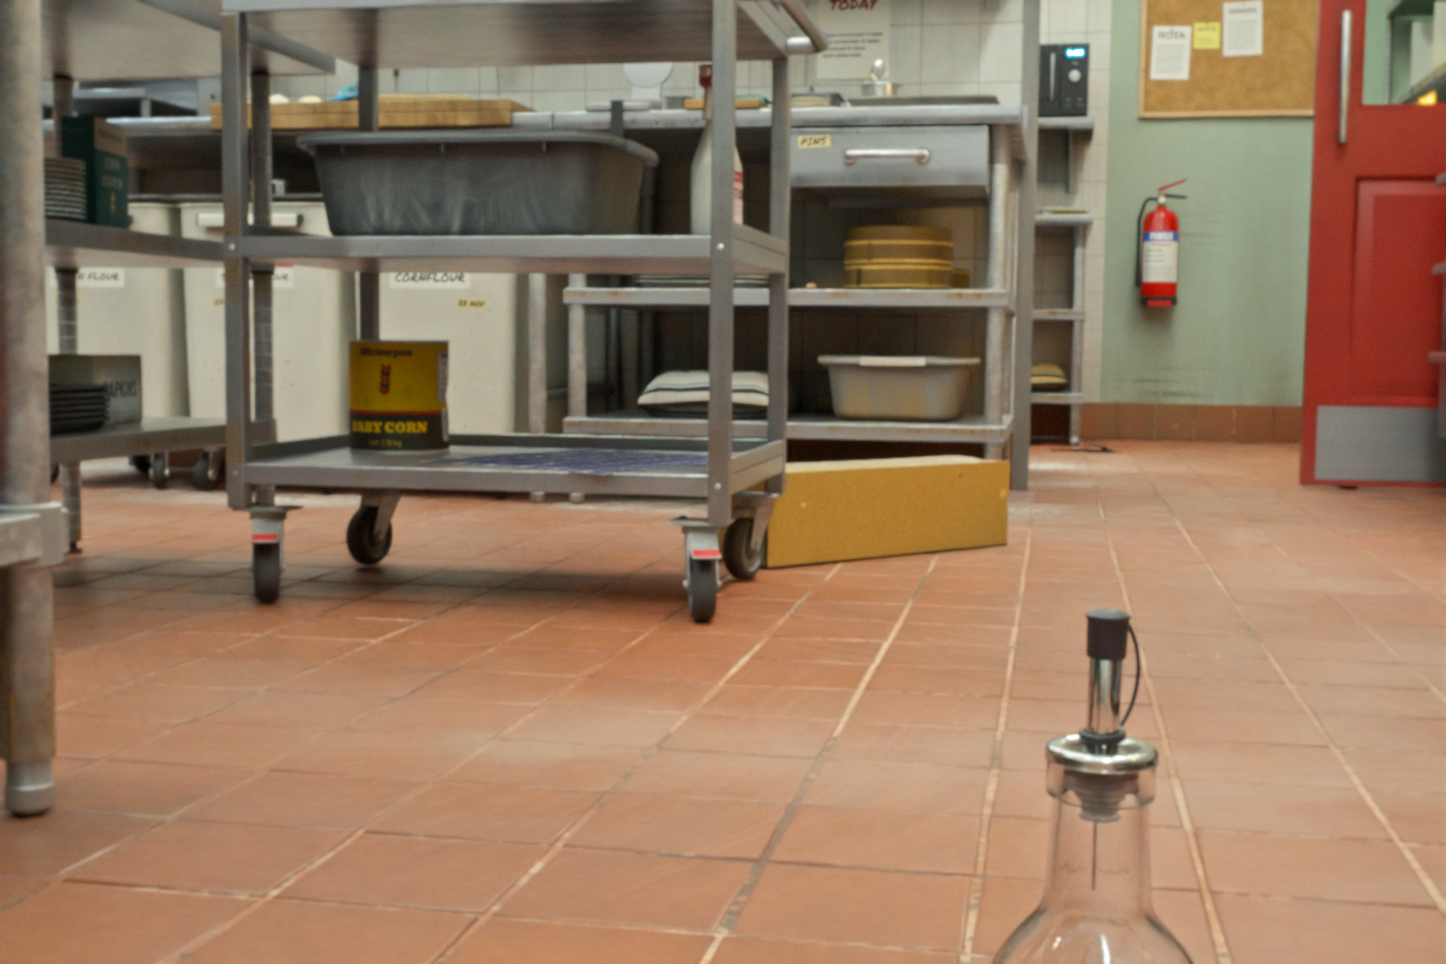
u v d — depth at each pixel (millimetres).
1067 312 6418
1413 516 3874
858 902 1143
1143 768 477
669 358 4618
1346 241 4553
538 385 3922
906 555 3043
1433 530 3567
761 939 1067
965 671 1957
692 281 3954
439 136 2370
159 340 4132
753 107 3747
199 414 4120
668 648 2087
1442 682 1927
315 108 3932
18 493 1295
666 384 4000
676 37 2505
